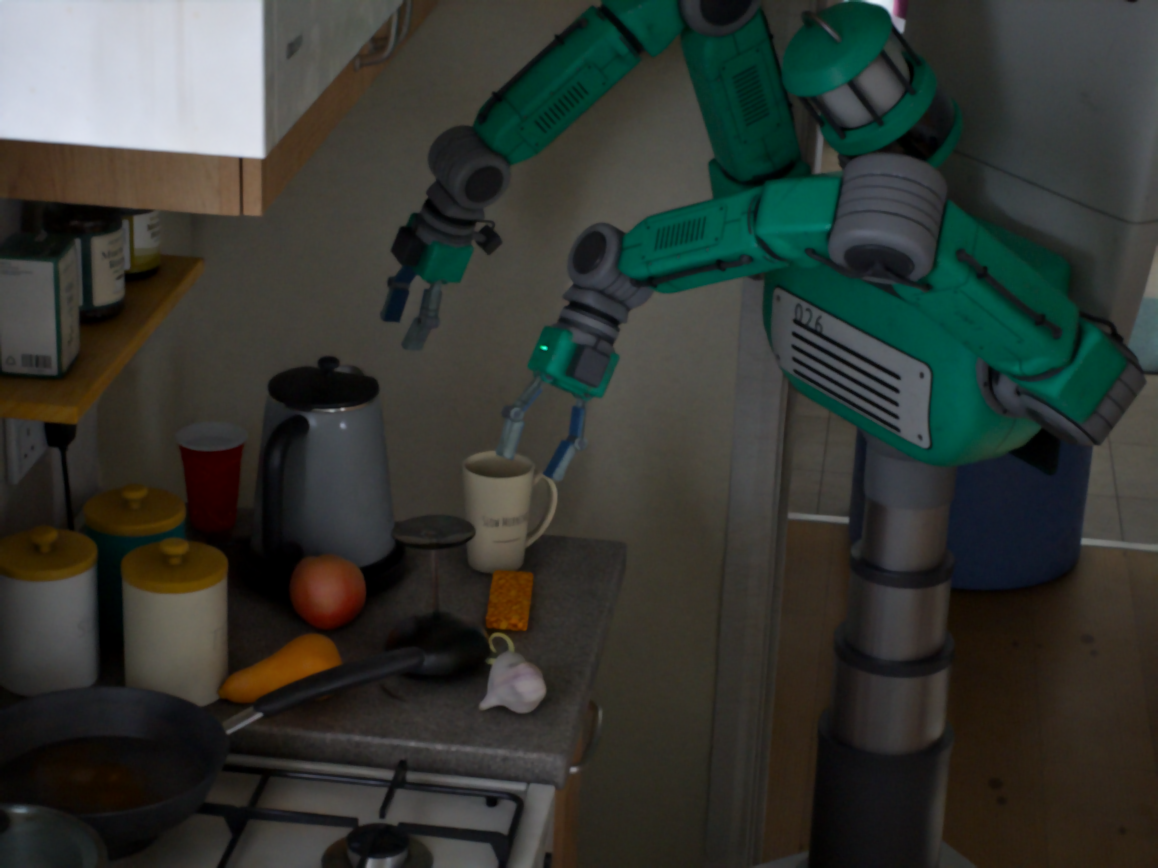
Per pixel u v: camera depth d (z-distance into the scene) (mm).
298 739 2548
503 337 3386
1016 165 2936
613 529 3470
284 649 2583
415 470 3472
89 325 2680
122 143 1699
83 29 1673
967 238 2514
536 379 2683
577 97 2917
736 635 3491
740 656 3502
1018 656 4775
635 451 3424
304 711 2581
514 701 2580
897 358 2855
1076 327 2632
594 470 3441
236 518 2997
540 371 2677
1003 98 2946
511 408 2670
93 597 2582
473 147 2907
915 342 2827
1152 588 5070
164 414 3333
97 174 2383
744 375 3351
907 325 2834
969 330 2594
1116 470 5612
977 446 2839
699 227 2590
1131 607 4987
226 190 2374
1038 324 2580
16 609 2548
